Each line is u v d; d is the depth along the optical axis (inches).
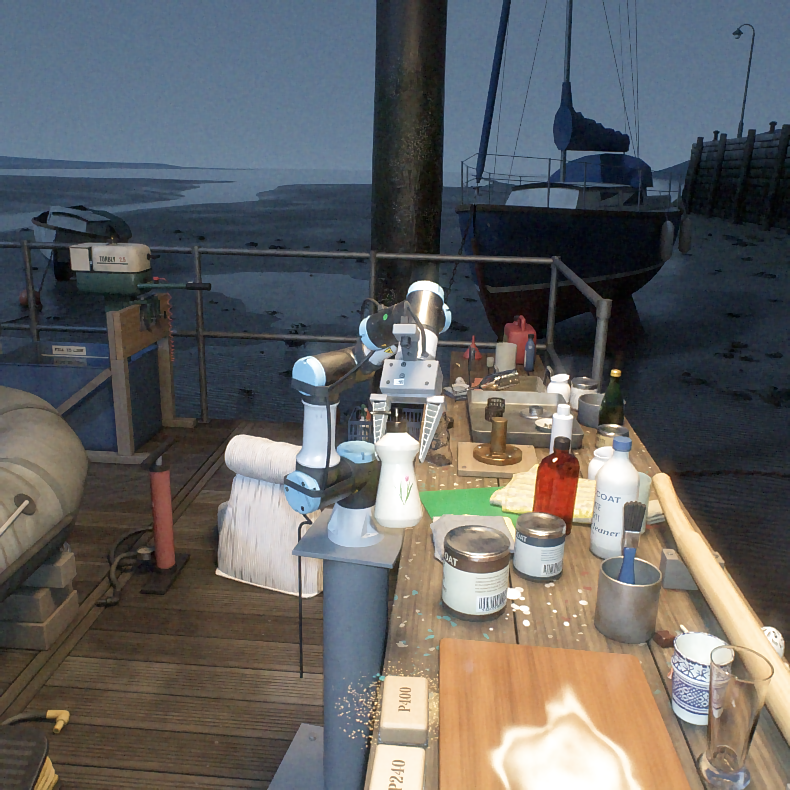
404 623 49.32
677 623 50.02
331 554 63.48
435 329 49.26
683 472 256.74
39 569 96.79
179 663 95.57
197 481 150.54
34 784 69.86
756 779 37.20
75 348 176.28
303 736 82.85
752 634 42.66
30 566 86.32
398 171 171.51
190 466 157.70
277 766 79.31
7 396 109.51
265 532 111.34
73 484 96.73
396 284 178.54
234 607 107.69
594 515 58.13
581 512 63.28
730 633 44.29
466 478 72.84
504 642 47.57
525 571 54.80
